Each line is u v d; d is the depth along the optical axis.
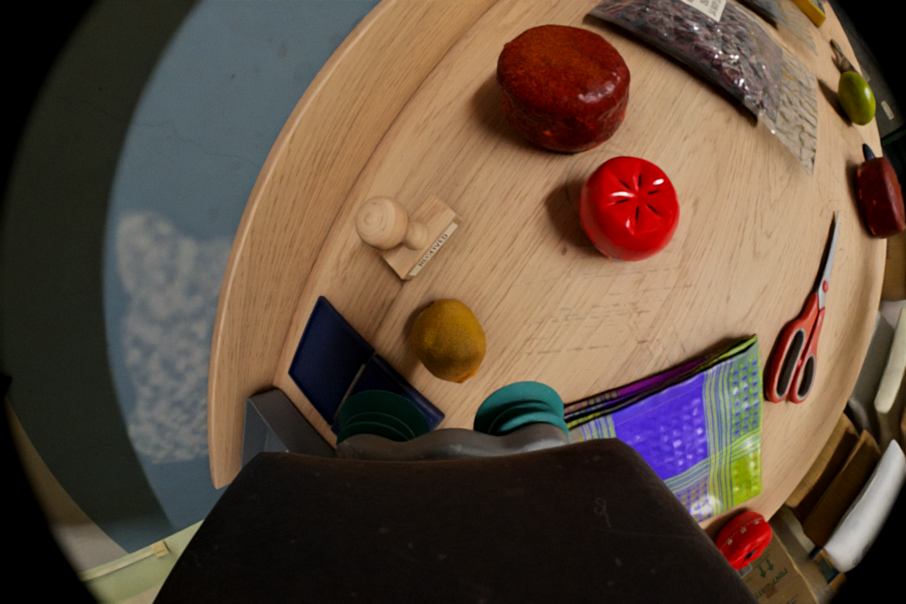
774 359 0.119
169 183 0.099
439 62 0.207
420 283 0.214
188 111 0.084
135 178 0.072
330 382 0.246
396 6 0.128
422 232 0.183
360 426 0.069
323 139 0.174
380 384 0.213
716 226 0.143
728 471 0.124
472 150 0.199
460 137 0.202
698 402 0.137
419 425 0.083
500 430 0.073
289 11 0.089
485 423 0.084
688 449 0.137
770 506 0.101
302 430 0.244
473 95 0.198
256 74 0.108
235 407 0.235
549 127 0.145
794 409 0.108
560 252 0.182
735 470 0.120
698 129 0.140
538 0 0.172
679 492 0.136
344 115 0.174
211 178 0.128
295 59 0.123
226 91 0.098
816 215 0.096
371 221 0.139
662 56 0.141
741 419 0.122
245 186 0.158
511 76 0.129
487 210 0.197
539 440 0.063
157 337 0.132
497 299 0.196
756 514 0.097
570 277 0.180
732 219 0.137
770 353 0.124
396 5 0.127
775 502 0.099
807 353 0.099
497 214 0.195
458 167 0.203
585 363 0.177
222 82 0.091
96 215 0.053
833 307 0.090
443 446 0.061
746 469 0.113
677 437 0.142
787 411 0.111
